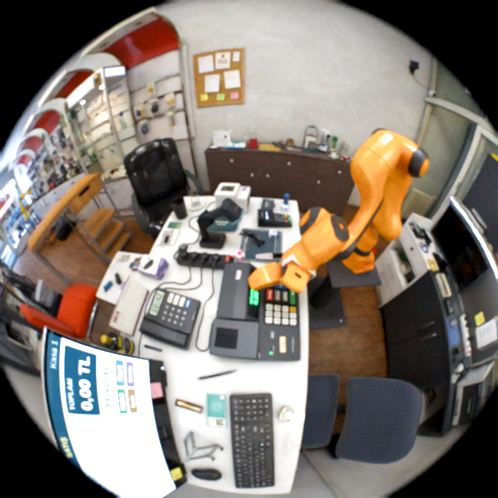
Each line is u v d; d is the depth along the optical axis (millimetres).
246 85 1045
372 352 1080
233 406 387
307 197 1824
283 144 1445
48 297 970
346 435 346
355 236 420
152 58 575
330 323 1260
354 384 477
